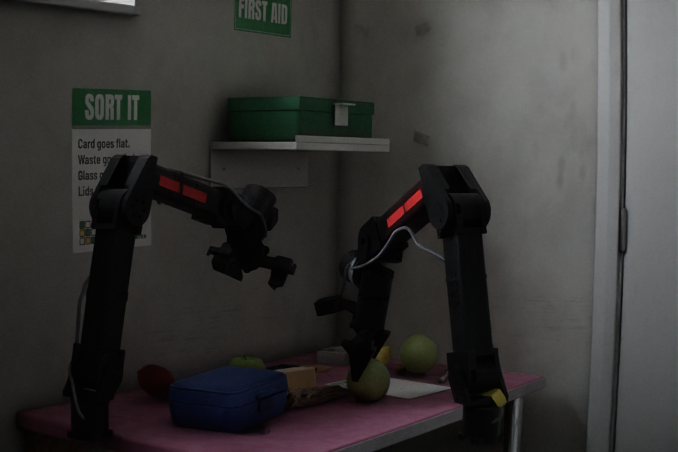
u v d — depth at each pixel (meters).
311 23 2.702
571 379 2.516
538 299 2.552
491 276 2.613
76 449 2.105
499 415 1.870
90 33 2.127
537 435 2.565
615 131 2.425
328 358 2.592
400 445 2.760
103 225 1.868
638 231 2.421
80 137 2.122
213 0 2.411
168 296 2.345
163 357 2.340
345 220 2.817
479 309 1.897
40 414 2.004
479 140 2.614
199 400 1.929
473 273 1.902
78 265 2.135
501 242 2.596
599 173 2.447
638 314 2.428
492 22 2.582
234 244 2.122
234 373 2.051
